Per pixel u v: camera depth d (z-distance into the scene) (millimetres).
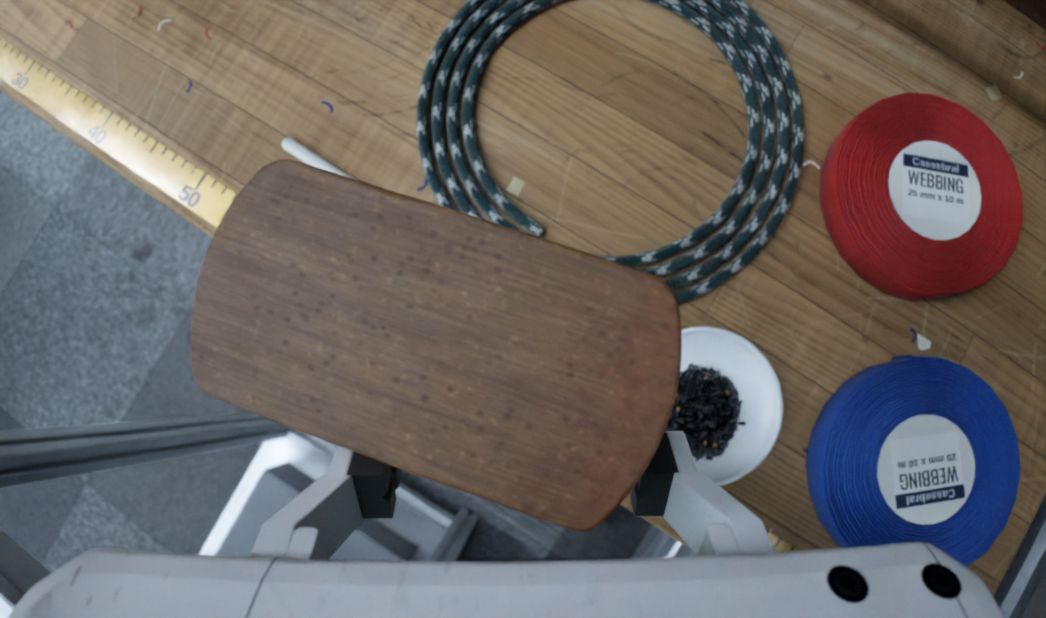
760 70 376
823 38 385
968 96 377
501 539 1229
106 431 636
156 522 1260
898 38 384
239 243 128
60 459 548
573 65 389
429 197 383
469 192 376
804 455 356
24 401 1303
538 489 122
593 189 379
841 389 352
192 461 1272
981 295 362
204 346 128
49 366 1310
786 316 366
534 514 122
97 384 1300
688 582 109
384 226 126
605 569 112
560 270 123
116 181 1354
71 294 1327
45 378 1307
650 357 122
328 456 1114
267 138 392
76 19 411
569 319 123
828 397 359
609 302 122
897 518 326
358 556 992
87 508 1269
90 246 1338
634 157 381
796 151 370
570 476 122
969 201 343
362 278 126
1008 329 359
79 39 409
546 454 122
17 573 365
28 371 1311
